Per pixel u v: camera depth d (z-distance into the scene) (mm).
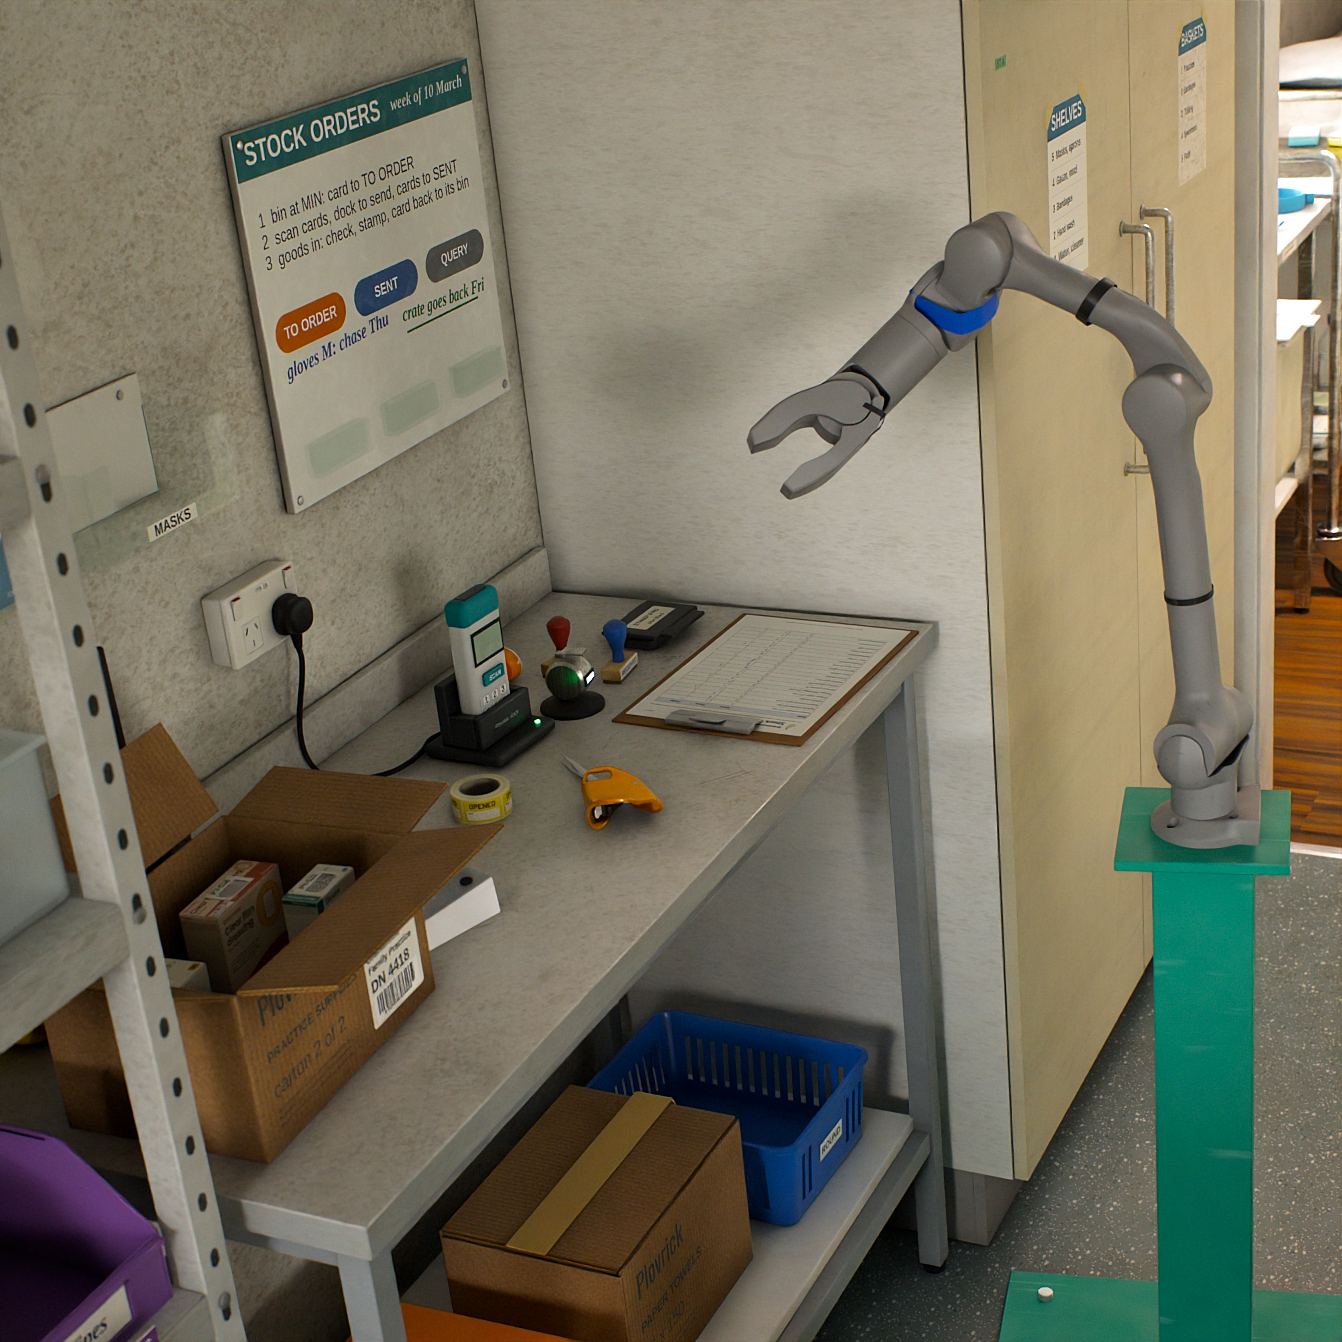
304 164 2319
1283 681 4566
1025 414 2616
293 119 2296
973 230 2179
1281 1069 3323
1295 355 3863
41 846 1825
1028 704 2735
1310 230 4393
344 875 1914
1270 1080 3300
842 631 2635
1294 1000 3489
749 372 2633
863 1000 2931
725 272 2595
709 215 2574
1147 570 3168
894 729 2661
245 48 2239
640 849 2187
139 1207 1817
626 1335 2370
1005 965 2815
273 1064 1754
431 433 2580
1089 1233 3018
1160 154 3018
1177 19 3028
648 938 2047
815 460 2215
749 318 2605
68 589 1476
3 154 1960
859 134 2457
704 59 2500
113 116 2079
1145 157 2956
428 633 2609
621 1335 2373
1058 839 2906
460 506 2677
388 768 2415
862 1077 2816
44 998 1494
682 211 2587
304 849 1971
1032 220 2570
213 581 2276
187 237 2188
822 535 2679
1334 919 3698
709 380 2661
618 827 2235
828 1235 2680
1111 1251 2980
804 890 2901
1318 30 6616
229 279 2252
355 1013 1861
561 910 2090
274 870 1962
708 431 2689
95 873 1550
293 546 2390
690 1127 2562
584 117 2593
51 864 1826
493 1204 2465
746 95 2496
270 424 2334
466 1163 1843
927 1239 2954
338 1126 1799
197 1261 1674
